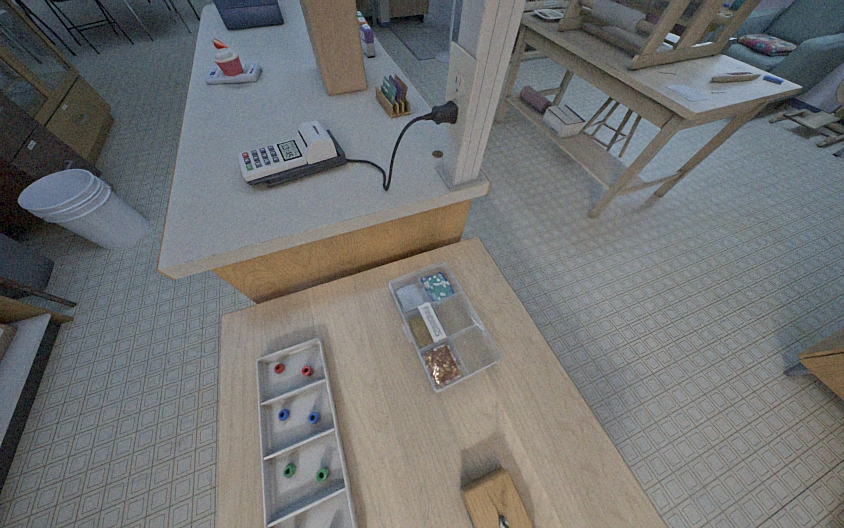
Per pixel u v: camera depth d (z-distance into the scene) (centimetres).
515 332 53.2
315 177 53.9
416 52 313.9
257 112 67.0
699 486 97.9
